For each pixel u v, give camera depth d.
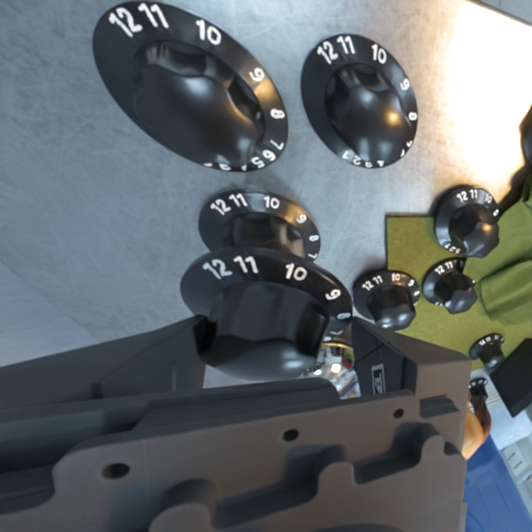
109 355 0.063
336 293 0.121
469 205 0.217
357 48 0.134
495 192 0.237
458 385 0.093
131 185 0.135
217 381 0.242
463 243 0.215
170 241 0.158
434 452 0.064
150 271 0.164
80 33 0.102
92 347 0.066
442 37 0.150
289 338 0.101
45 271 0.143
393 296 0.235
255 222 0.158
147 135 0.127
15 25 0.096
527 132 0.207
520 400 0.457
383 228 0.213
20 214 0.126
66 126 0.115
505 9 0.841
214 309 0.105
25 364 0.055
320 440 0.054
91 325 0.169
